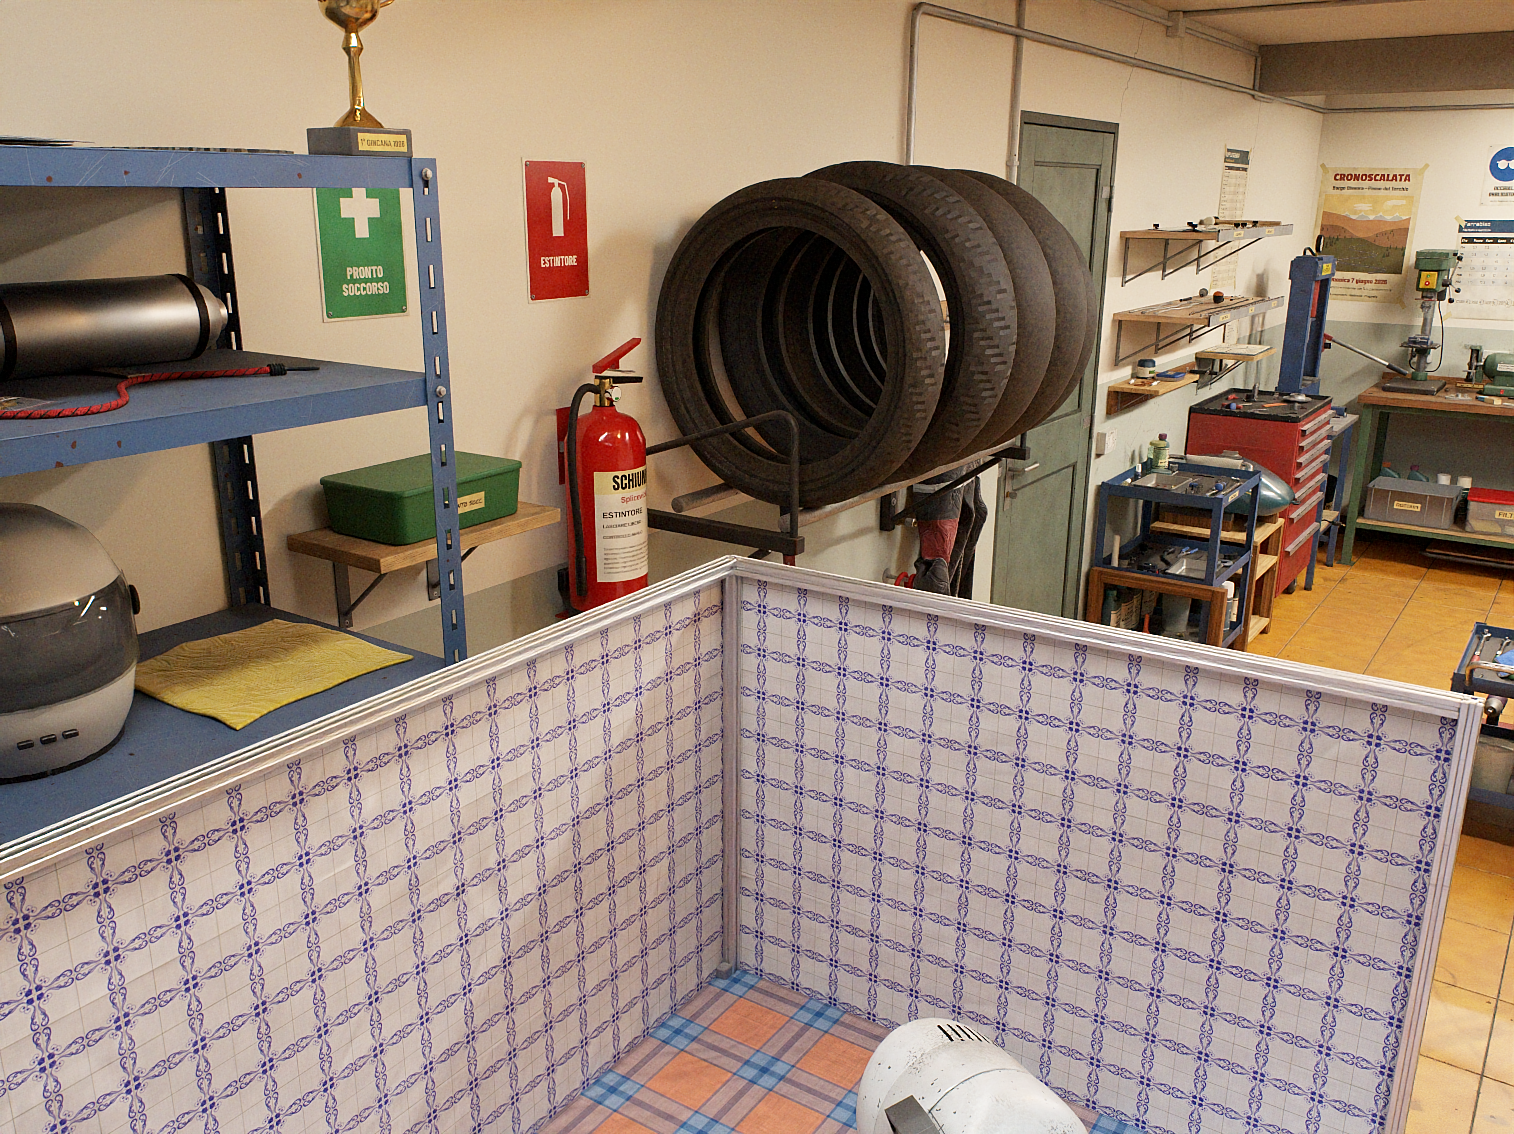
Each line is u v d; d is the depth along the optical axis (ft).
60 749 4.102
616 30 7.330
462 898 4.698
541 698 4.888
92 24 4.929
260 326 5.753
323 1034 4.233
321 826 4.080
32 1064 3.383
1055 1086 5.538
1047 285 8.076
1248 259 19.780
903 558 11.563
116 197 5.118
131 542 5.418
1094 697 5.000
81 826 3.331
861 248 7.016
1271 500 16.862
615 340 7.779
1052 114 12.654
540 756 4.940
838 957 6.056
